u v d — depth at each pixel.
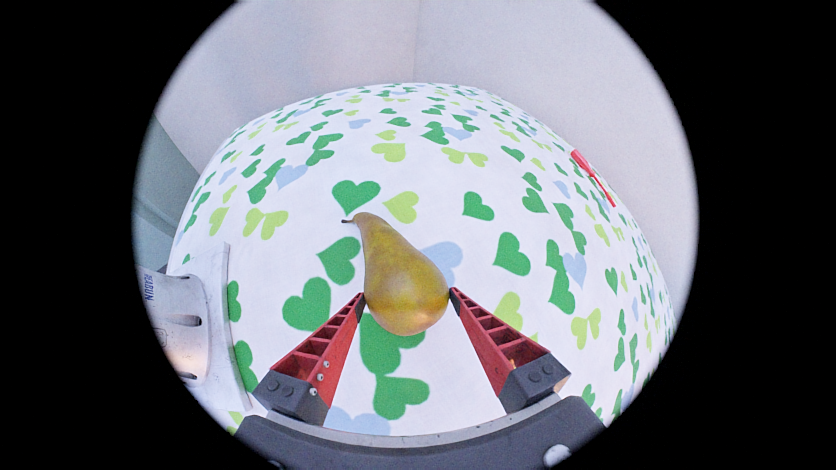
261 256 0.135
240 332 0.085
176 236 0.109
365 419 0.068
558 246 0.178
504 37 0.474
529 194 0.228
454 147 0.273
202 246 0.119
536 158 0.305
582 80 0.308
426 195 0.202
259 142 0.266
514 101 0.688
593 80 0.265
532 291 0.144
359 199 0.190
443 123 0.330
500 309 0.133
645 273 0.152
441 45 0.874
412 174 0.221
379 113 0.338
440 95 0.481
